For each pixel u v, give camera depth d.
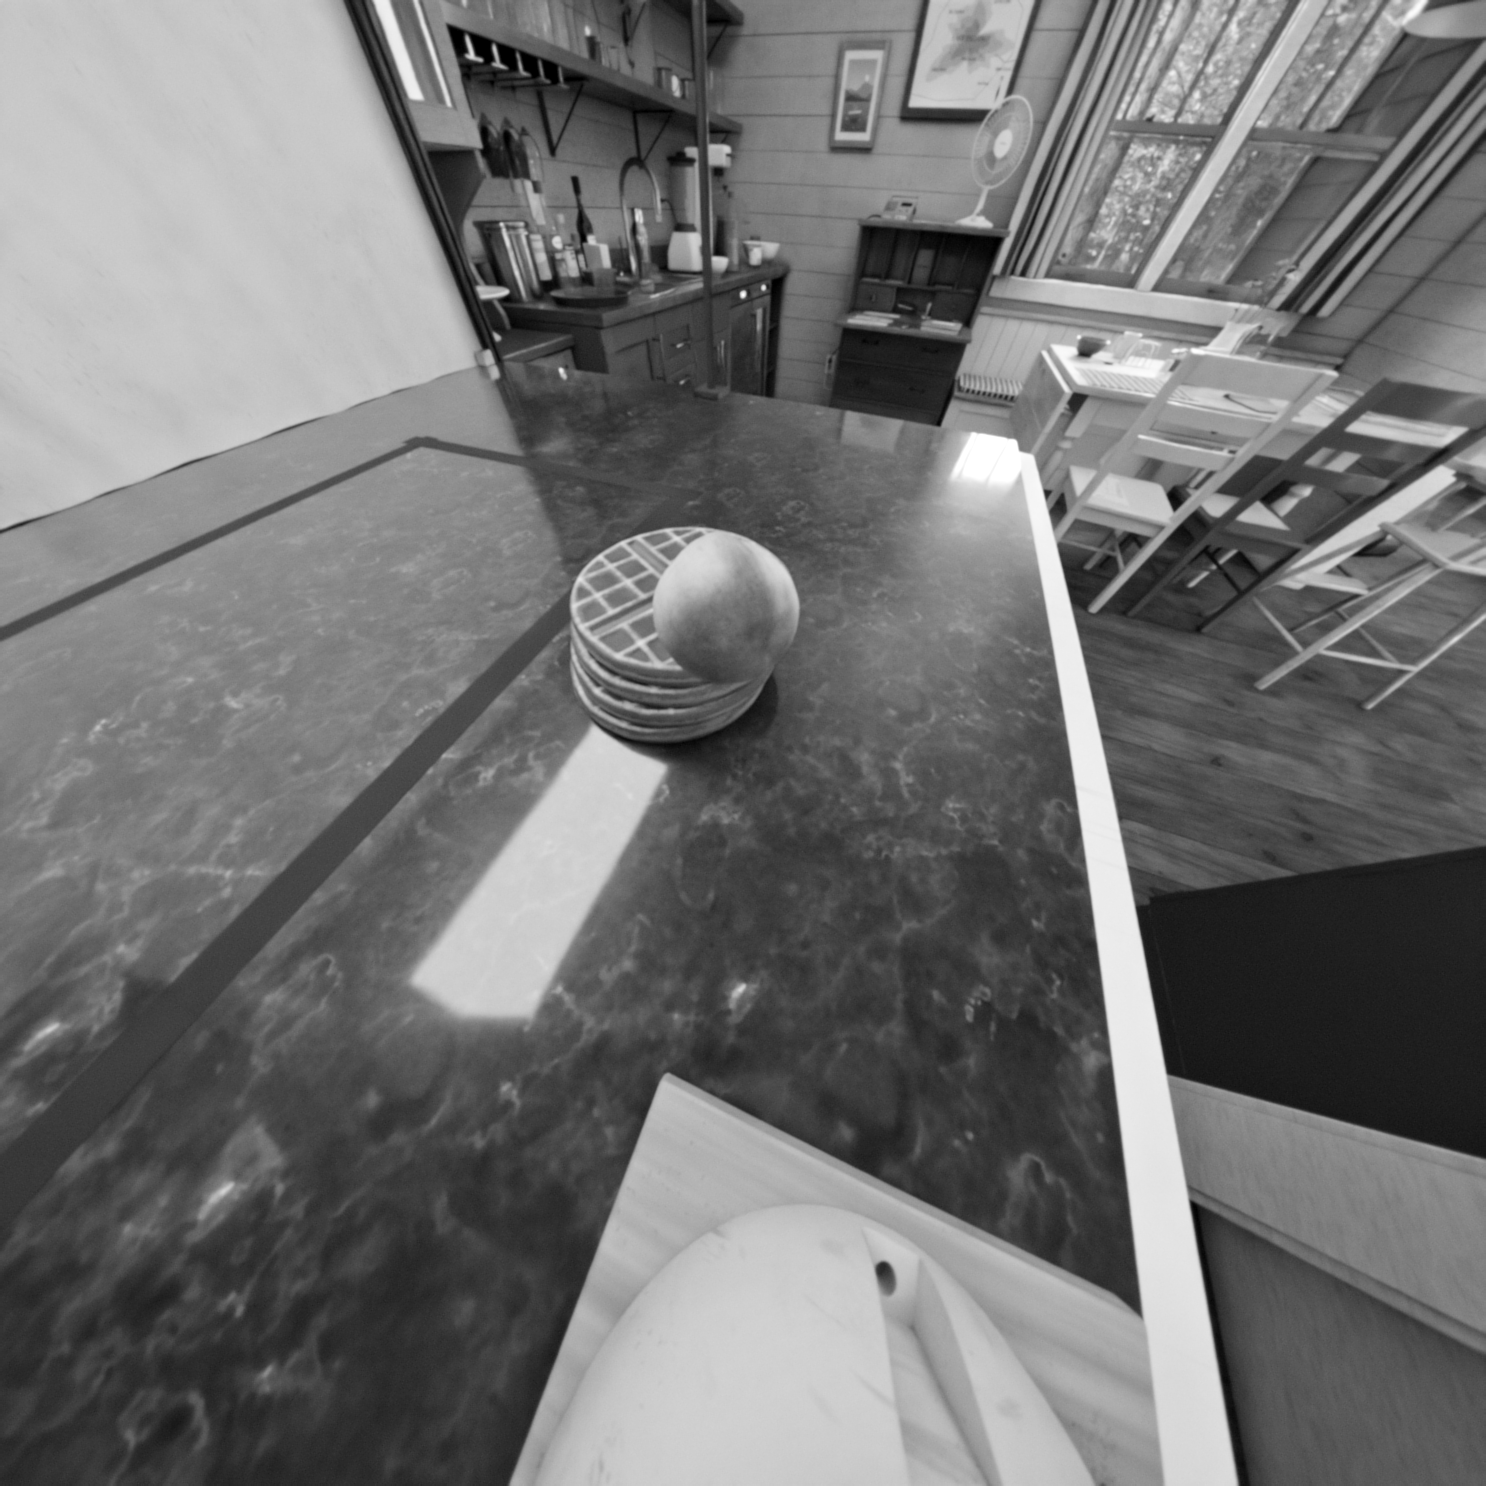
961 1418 0.095
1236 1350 0.597
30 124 0.376
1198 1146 0.642
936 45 1.693
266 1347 0.127
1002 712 0.313
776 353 2.852
